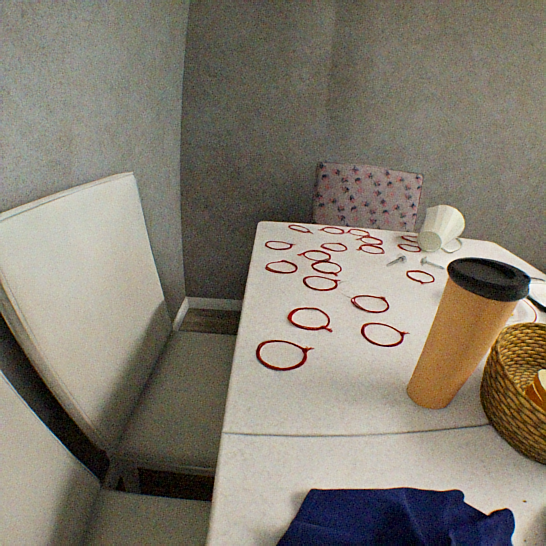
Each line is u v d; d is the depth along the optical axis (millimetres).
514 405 277
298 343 467
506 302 257
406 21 1203
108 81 658
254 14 1078
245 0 1039
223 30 1115
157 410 641
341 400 365
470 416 338
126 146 852
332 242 906
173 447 560
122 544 351
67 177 594
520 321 527
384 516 215
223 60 1192
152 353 768
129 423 597
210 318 1761
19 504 254
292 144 1403
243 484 254
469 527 184
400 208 1387
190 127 1350
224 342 892
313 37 1140
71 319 457
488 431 313
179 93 1231
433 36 1237
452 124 1487
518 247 1869
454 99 1414
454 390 329
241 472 266
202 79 1234
